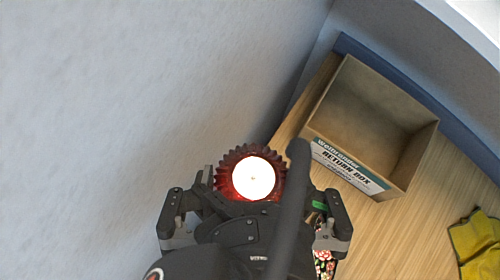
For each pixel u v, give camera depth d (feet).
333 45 1.873
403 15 1.286
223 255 0.426
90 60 0.333
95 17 0.289
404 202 1.855
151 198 0.926
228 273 0.413
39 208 0.431
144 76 0.467
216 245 0.430
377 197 1.783
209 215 0.817
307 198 0.786
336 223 0.700
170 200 0.805
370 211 1.866
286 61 1.468
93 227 0.661
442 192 1.842
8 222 0.378
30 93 0.283
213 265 0.400
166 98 0.593
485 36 0.465
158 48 0.445
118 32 0.340
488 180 1.822
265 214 0.707
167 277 0.407
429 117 1.535
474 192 1.831
